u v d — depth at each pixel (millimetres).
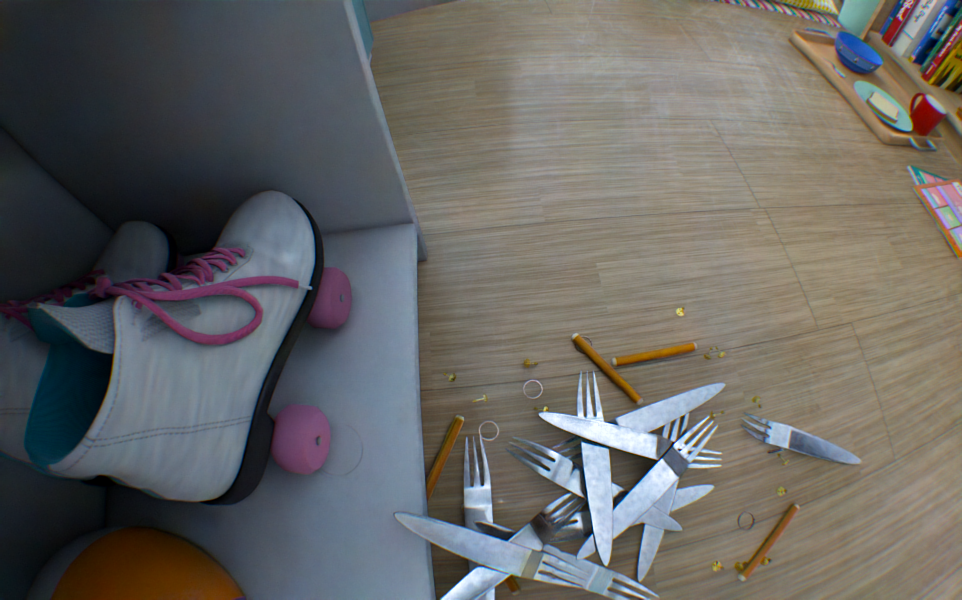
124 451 118
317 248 286
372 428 301
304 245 271
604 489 319
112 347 120
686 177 527
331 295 307
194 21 175
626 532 323
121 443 116
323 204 353
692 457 344
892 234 484
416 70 657
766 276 450
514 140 560
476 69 652
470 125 578
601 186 517
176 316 161
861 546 286
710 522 322
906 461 323
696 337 415
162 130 238
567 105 600
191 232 353
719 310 430
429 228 488
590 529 323
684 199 507
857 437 346
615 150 550
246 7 179
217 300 192
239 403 200
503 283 450
